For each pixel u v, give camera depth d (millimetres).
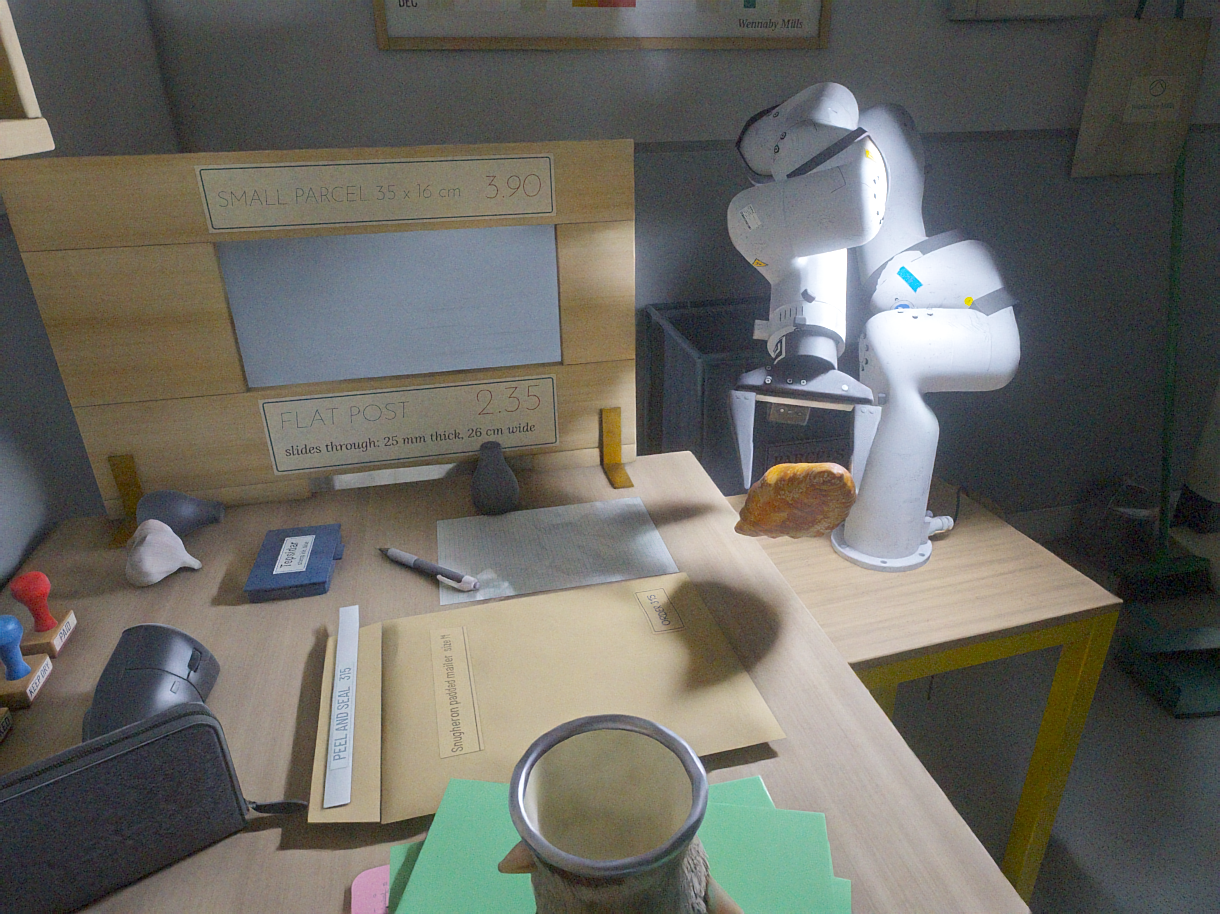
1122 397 2397
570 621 708
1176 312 2114
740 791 500
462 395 958
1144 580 2219
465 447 987
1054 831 1585
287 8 1543
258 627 741
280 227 837
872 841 523
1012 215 2065
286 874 508
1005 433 2358
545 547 858
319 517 927
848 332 1942
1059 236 2120
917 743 1800
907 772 574
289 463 947
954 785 1692
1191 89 1890
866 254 988
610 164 883
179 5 1505
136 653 623
